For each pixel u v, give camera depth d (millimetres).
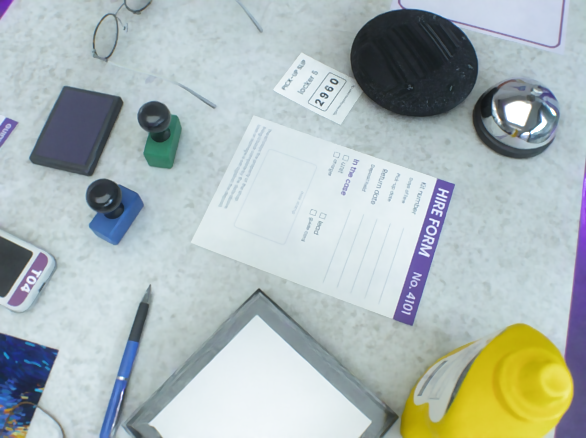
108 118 524
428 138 537
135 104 544
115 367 443
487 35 591
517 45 587
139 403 433
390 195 510
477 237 497
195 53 571
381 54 527
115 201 438
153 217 497
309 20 592
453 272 483
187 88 524
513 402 277
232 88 554
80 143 511
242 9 596
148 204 502
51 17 587
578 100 560
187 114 541
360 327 462
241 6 568
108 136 526
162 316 461
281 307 467
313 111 545
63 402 431
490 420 293
